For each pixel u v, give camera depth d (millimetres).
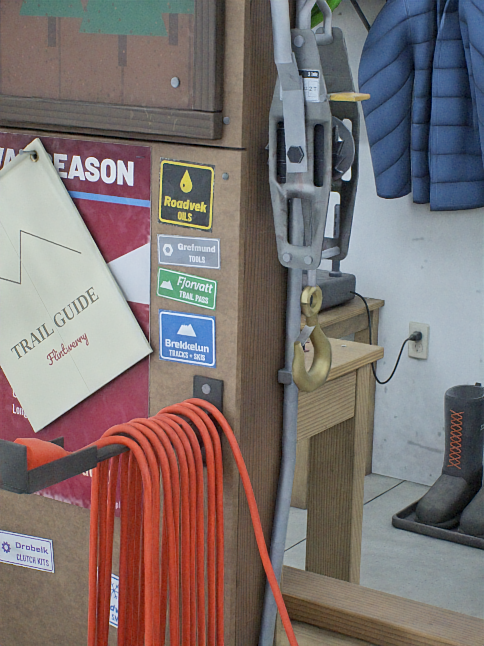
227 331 1620
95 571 1588
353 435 2299
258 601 1744
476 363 4149
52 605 1857
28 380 1791
